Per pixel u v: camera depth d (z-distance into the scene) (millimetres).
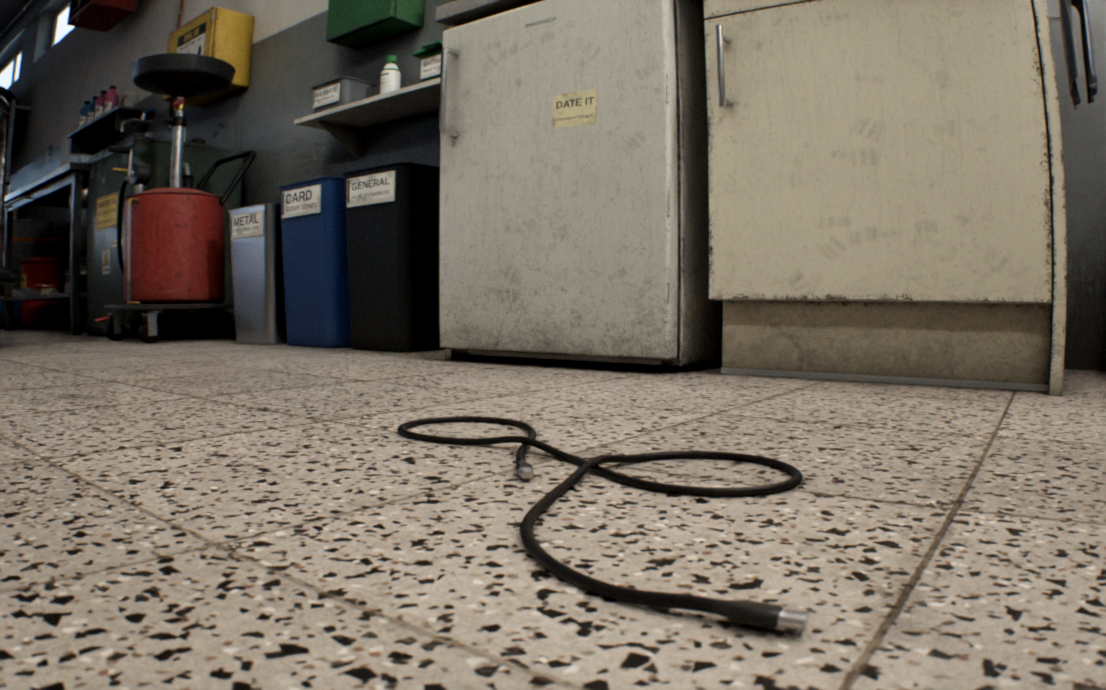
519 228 1463
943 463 553
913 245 1069
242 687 219
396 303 1896
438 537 391
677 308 1309
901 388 1080
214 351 1943
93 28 3911
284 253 2179
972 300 1022
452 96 1550
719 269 1267
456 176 1556
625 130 1306
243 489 482
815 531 394
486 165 1504
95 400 911
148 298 2399
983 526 384
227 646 248
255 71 3077
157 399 935
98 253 2927
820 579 321
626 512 441
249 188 3124
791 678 229
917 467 543
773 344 1284
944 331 1108
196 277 2463
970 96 993
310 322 2125
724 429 735
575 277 1392
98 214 2918
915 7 1023
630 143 1302
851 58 1096
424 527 408
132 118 3394
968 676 218
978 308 1073
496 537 392
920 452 600
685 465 571
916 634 255
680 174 1302
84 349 2028
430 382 1181
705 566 344
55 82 4866
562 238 1404
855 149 1109
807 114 1150
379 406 900
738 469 554
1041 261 957
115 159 2794
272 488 487
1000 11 946
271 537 381
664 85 1252
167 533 377
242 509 433
